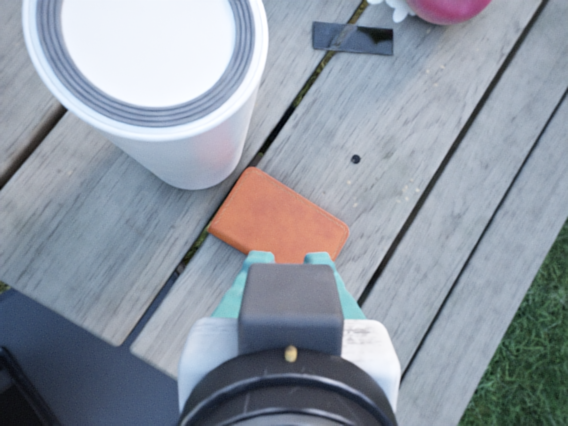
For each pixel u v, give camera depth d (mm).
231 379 108
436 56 366
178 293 313
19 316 731
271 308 116
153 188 314
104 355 750
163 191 315
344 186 342
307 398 101
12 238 295
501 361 1137
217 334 137
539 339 1170
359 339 136
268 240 313
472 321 678
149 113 133
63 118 307
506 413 1151
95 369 746
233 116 144
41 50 130
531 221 711
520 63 729
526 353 1166
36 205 299
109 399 747
